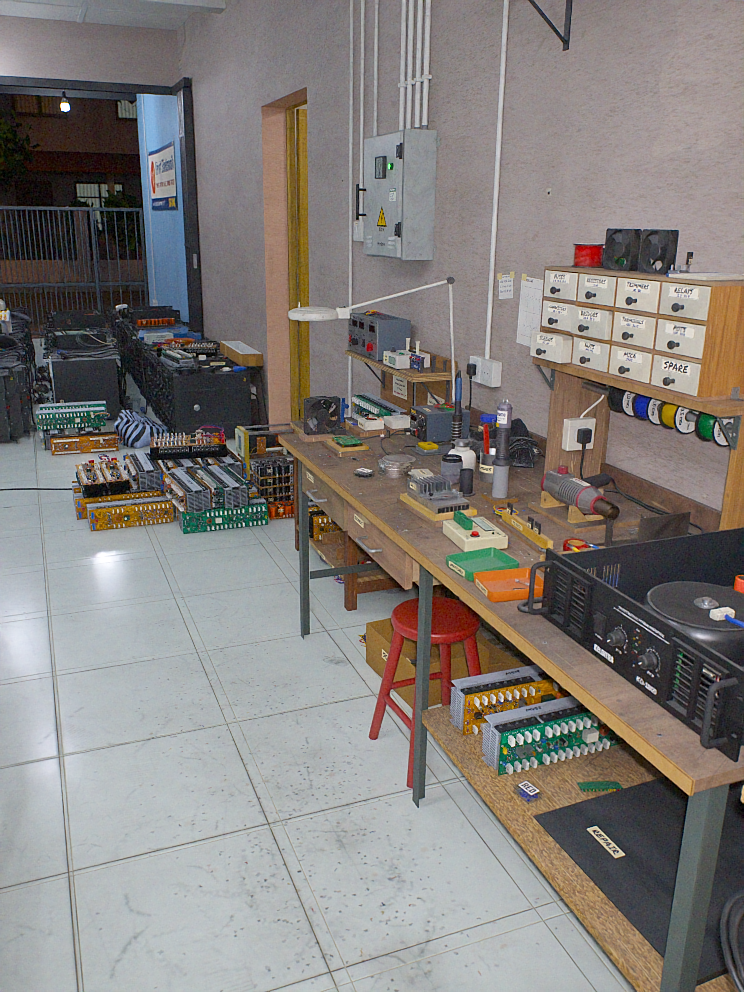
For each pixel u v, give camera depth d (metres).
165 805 2.319
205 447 4.789
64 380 6.445
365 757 2.537
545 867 1.718
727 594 1.491
